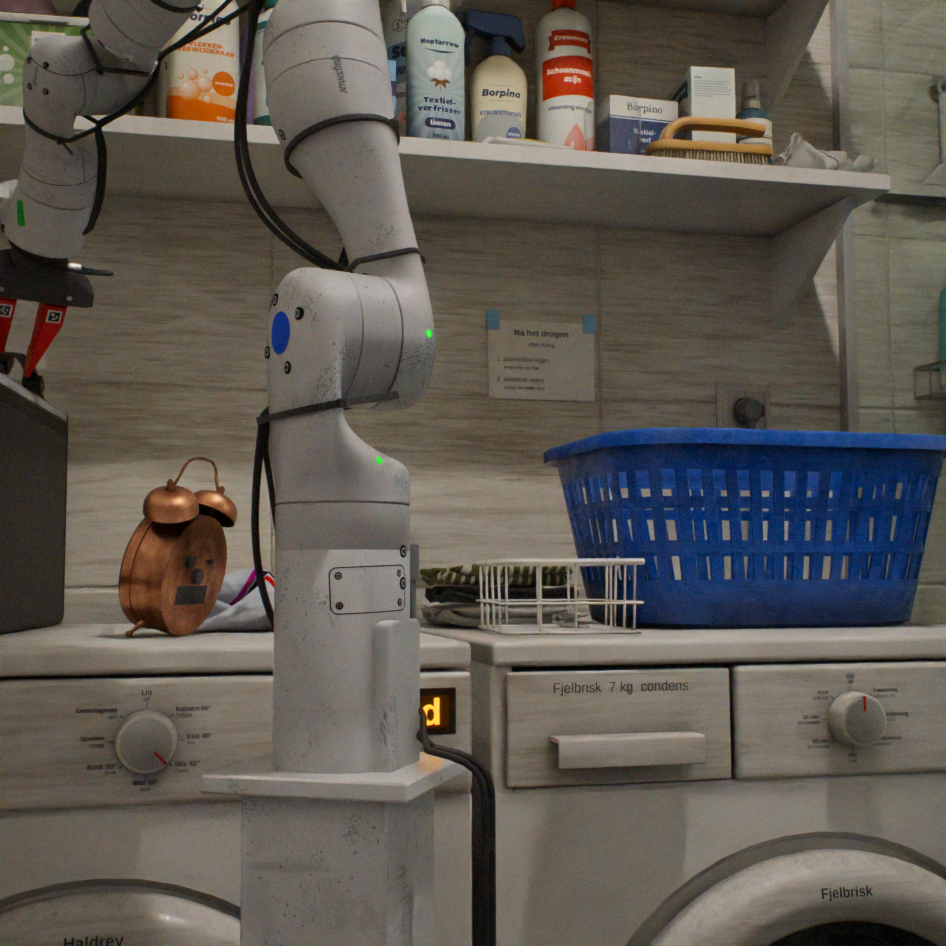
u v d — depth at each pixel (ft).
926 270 6.242
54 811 3.289
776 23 6.039
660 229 5.900
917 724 3.851
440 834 3.502
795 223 5.807
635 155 5.057
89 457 5.253
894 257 6.206
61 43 3.775
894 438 4.402
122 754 3.243
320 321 2.748
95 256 5.325
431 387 5.614
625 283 5.868
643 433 4.237
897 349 6.168
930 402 6.186
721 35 6.088
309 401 2.757
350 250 3.080
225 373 5.410
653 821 3.647
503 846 3.540
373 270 3.020
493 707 3.581
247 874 2.713
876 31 6.288
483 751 3.652
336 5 3.039
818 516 4.398
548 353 5.749
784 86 5.994
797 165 5.291
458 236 5.700
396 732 2.748
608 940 3.587
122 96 3.945
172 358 5.364
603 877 3.599
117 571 5.241
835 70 6.163
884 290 6.179
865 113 6.235
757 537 4.343
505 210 5.587
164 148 4.768
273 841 2.703
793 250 5.840
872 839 3.813
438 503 5.578
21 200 4.044
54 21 4.607
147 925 3.170
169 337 5.368
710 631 4.177
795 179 5.213
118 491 5.268
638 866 3.625
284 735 2.755
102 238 5.338
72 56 3.773
